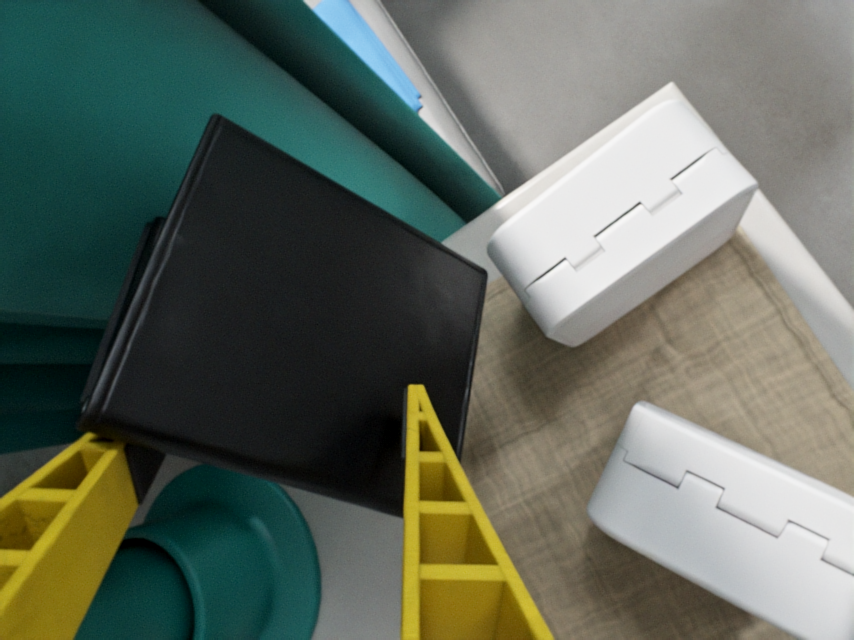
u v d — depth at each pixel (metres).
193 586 0.260
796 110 1.006
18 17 0.132
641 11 1.120
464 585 0.102
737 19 1.056
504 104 1.201
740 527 0.167
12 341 0.266
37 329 0.278
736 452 0.170
